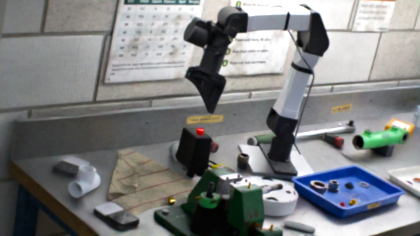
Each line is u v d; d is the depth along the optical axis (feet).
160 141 8.244
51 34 7.128
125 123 7.852
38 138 7.241
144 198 7.056
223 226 6.681
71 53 7.332
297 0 8.982
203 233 6.550
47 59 7.185
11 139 7.246
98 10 7.344
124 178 7.294
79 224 6.499
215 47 7.587
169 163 7.851
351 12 9.727
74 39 7.295
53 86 7.338
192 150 7.478
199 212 6.503
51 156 7.417
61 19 7.119
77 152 7.597
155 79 8.082
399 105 10.836
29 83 7.154
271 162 8.209
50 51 7.174
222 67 8.624
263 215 6.622
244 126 8.981
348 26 9.779
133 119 7.899
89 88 7.617
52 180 6.984
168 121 8.212
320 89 9.869
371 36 10.136
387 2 10.059
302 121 9.609
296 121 8.137
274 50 9.047
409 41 10.721
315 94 9.603
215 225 6.713
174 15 7.927
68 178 7.088
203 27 7.519
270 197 7.265
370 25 10.007
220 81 7.588
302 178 7.930
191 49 8.242
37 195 6.911
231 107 8.732
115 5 7.446
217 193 6.686
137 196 7.061
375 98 10.407
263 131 9.194
